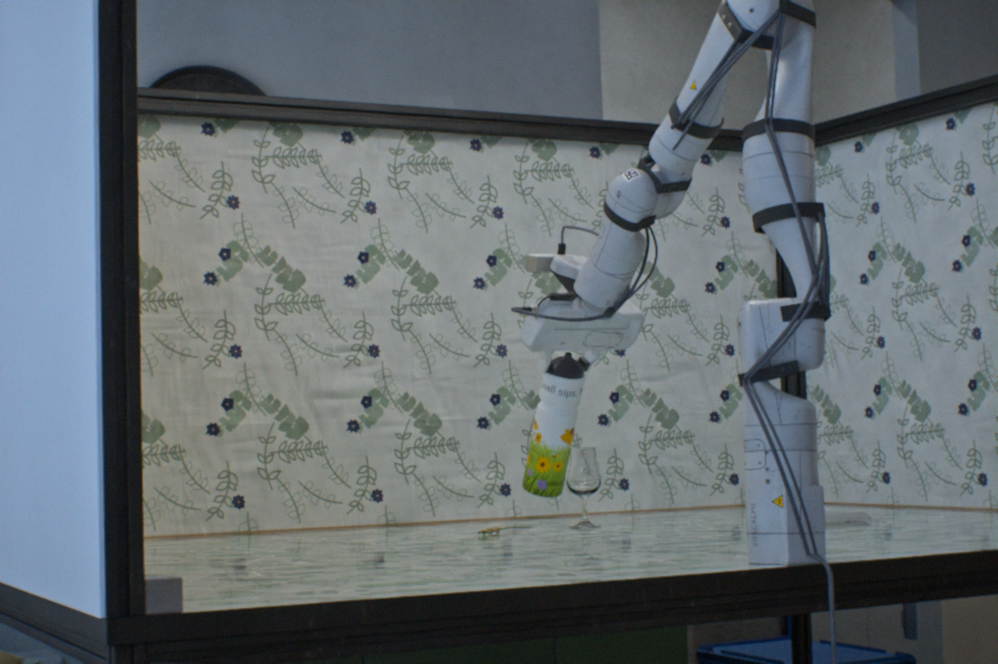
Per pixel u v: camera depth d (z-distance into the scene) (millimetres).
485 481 3229
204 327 2988
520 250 3297
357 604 1759
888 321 3319
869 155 3371
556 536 2700
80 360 1704
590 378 3352
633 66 6720
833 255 3473
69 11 1757
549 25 4055
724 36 2149
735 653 4929
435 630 1817
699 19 6897
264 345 3038
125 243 1669
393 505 3136
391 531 2956
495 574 2022
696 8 6893
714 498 3472
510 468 3256
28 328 1932
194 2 3615
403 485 3148
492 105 3962
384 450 3135
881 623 5855
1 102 2084
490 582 1918
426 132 3218
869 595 2097
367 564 2227
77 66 1722
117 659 1648
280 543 2705
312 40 3746
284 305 3061
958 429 3141
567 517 3262
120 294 1672
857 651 4948
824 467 3497
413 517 3154
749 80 7004
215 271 3004
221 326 3003
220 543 2742
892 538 2435
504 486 3247
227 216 3021
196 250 2990
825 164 3497
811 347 2060
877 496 3347
